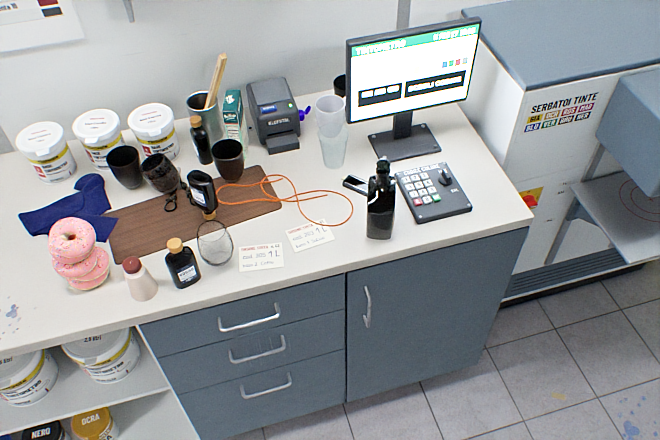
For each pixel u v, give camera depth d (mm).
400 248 1396
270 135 1607
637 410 2077
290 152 1617
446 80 1484
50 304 1306
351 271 1403
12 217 1475
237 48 1601
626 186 1758
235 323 1421
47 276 1356
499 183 1530
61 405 1593
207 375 1572
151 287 1297
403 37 1347
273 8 1544
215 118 1592
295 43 1643
